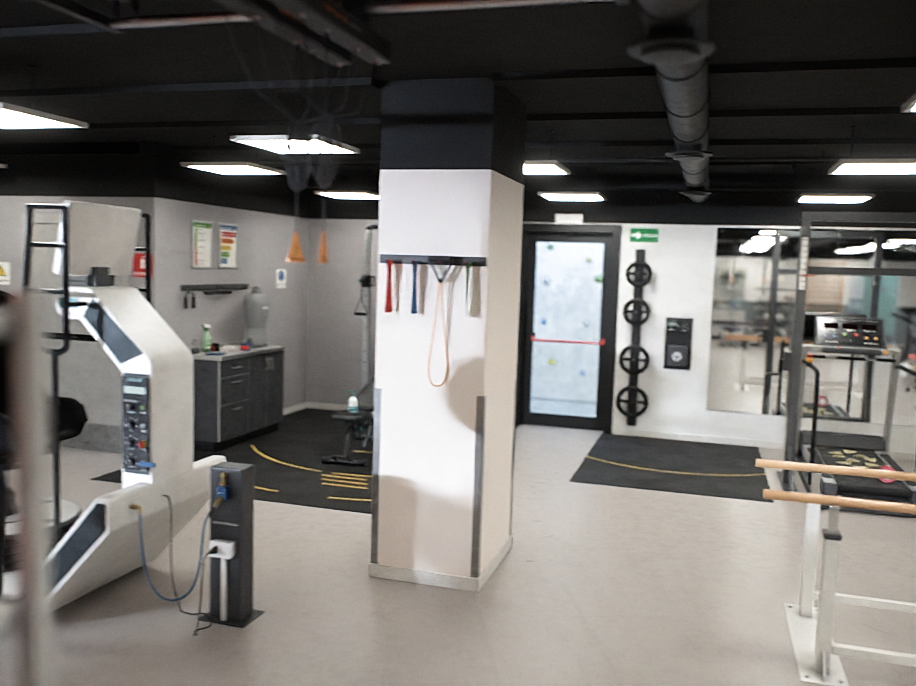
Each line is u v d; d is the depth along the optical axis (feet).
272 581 15.294
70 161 24.494
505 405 16.474
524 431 30.166
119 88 16.080
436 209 14.759
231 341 28.059
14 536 13.841
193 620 13.540
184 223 25.187
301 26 9.083
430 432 15.142
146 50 13.234
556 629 13.641
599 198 27.162
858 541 18.733
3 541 12.769
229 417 25.626
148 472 13.215
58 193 24.709
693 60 8.344
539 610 14.379
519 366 30.909
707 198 28.558
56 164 24.643
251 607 13.773
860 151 21.285
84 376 24.990
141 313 13.834
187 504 14.445
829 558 12.197
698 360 29.088
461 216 14.640
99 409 24.934
